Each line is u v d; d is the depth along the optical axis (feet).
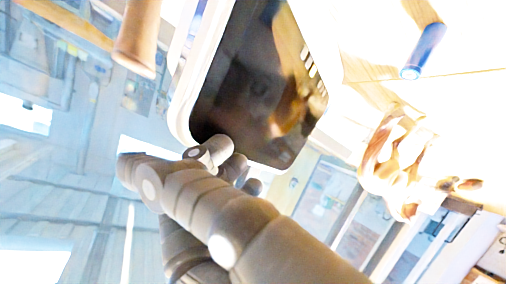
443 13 0.494
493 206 2.189
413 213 1.270
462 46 0.552
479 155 1.131
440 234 5.826
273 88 0.616
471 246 6.304
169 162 0.309
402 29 0.575
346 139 1.714
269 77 0.579
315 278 0.192
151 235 14.355
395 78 0.792
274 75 0.588
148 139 20.744
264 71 0.553
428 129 1.081
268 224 0.225
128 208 16.398
